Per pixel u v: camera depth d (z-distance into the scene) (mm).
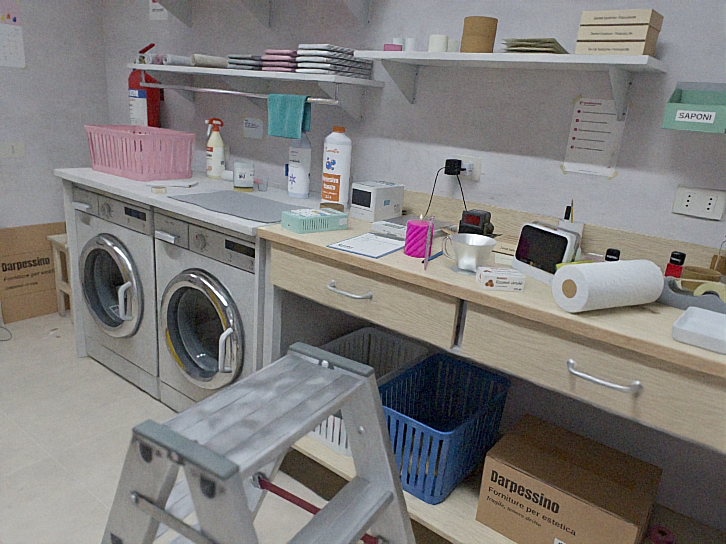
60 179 3085
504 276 1262
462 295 1279
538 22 1658
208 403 993
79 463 1951
